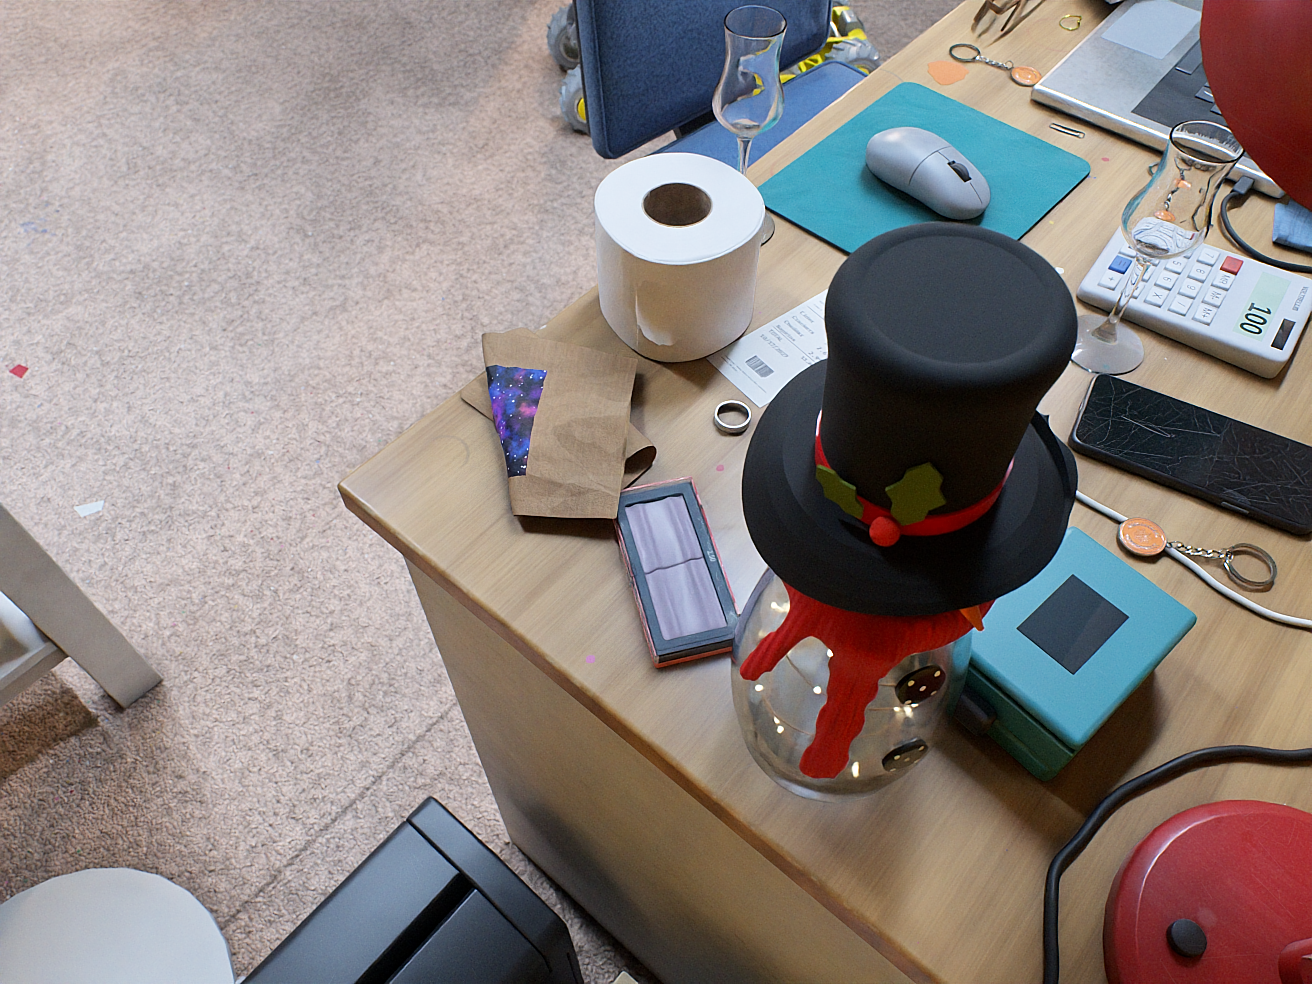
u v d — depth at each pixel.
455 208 1.950
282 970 0.817
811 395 0.364
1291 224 0.780
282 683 1.352
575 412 0.637
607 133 1.240
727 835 0.592
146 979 1.112
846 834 0.503
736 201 0.658
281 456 1.584
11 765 1.284
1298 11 0.287
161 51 2.282
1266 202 0.801
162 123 2.116
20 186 1.989
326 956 0.822
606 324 0.718
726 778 0.520
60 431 1.614
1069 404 0.673
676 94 1.269
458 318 1.769
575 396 0.649
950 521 0.321
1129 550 0.599
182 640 1.390
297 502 1.531
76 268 1.845
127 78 2.216
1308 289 0.712
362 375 1.687
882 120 0.860
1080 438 0.644
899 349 0.271
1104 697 0.487
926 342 0.273
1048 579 0.526
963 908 0.482
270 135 2.091
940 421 0.275
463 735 1.308
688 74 1.261
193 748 1.297
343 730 1.312
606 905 1.054
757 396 0.676
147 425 1.621
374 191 1.981
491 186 1.991
